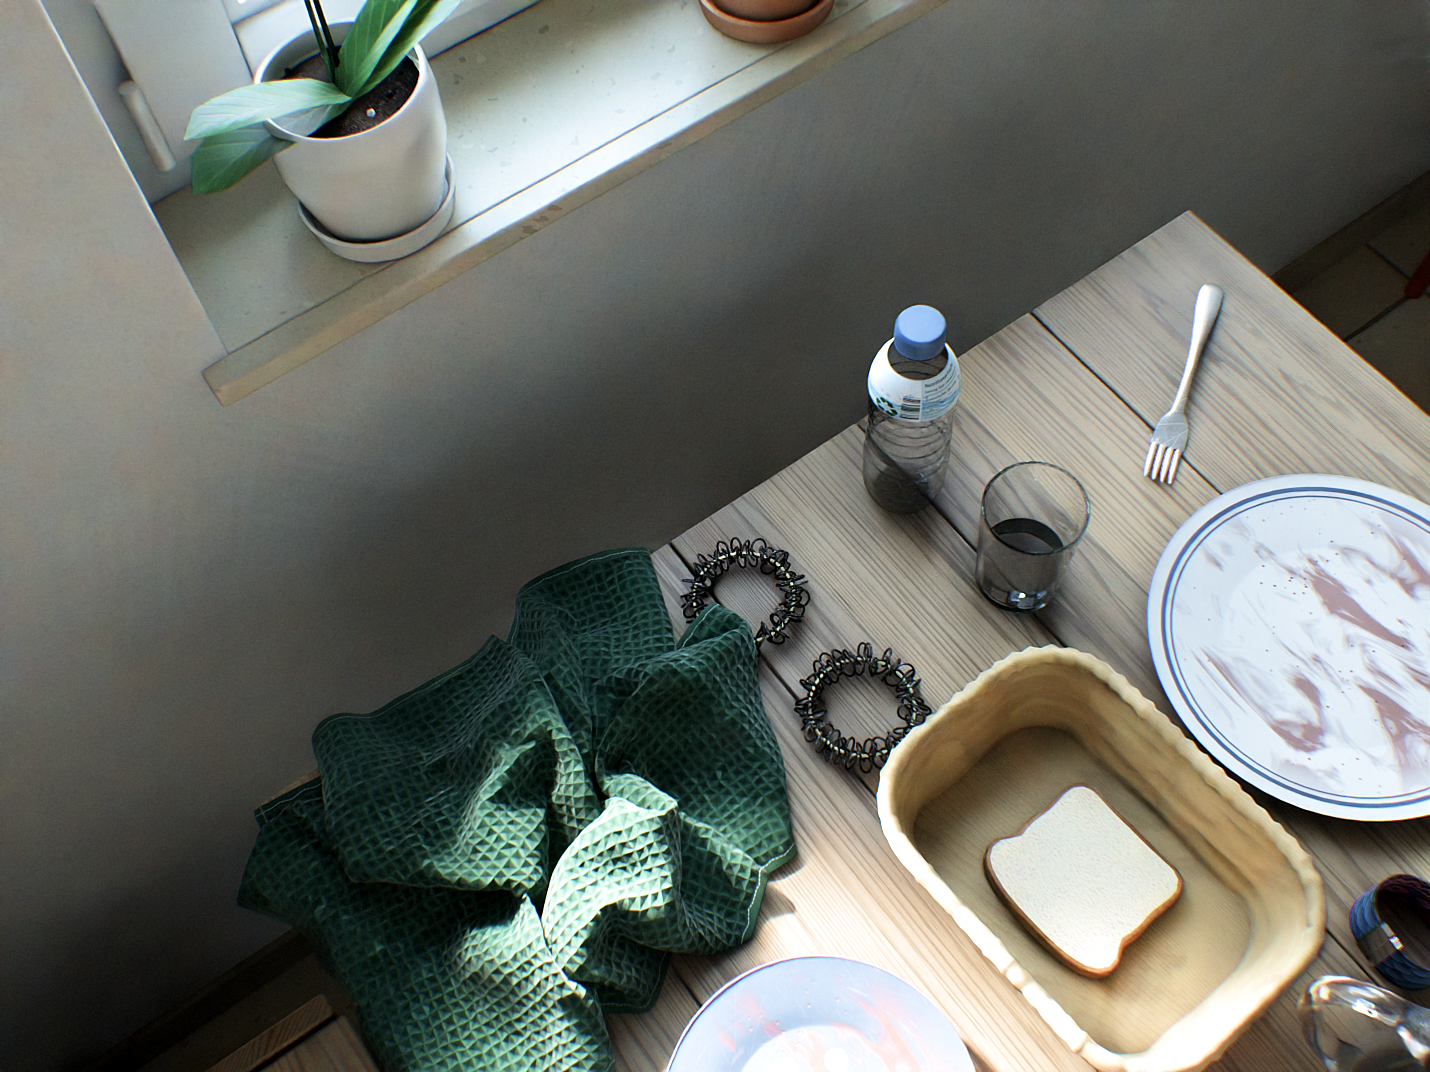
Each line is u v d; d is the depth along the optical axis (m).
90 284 0.891
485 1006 0.990
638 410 1.359
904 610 1.125
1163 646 1.077
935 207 1.413
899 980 0.973
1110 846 1.008
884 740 1.052
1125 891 0.993
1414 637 1.083
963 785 1.050
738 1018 0.972
